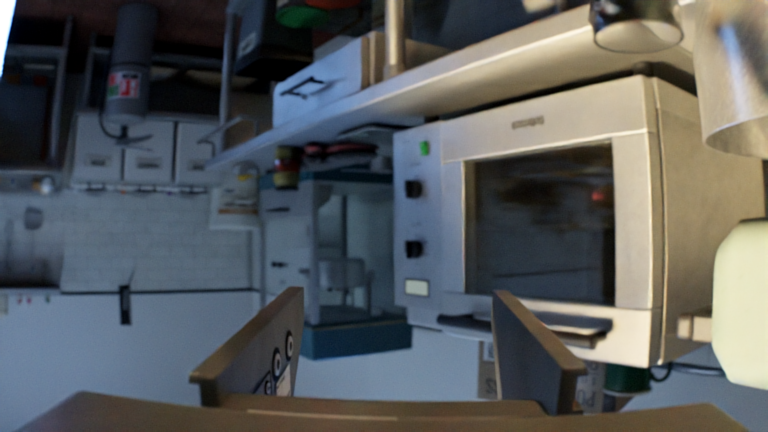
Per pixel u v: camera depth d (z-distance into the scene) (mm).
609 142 968
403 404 84
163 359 3191
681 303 712
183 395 3245
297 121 1339
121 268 3076
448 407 82
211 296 3389
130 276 3105
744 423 1008
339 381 2567
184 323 3281
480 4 1792
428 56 1210
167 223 3248
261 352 108
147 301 3157
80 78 2936
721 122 270
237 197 3169
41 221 2774
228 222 3147
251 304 3537
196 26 2651
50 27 2396
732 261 283
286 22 1800
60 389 2807
